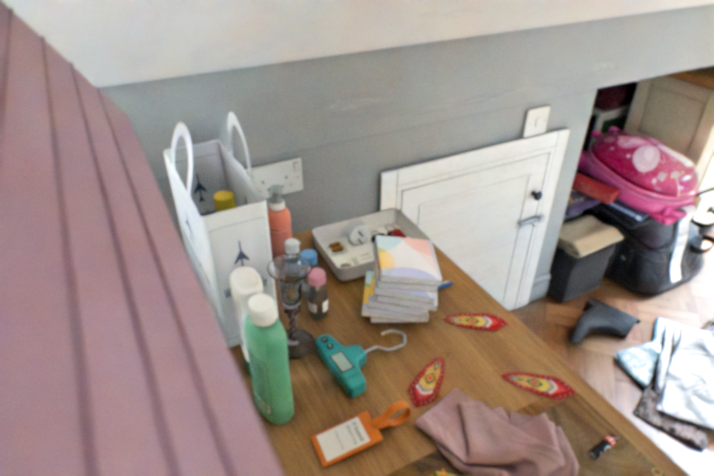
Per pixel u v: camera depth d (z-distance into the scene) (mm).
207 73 1099
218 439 194
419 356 902
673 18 1691
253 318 689
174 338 228
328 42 1124
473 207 1677
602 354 1904
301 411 808
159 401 176
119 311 204
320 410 810
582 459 743
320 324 965
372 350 894
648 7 1568
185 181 993
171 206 1215
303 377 863
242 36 975
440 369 876
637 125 2435
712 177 2337
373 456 746
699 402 1657
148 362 190
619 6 1473
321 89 1238
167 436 165
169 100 1090
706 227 2162
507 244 1860
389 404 820
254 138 1222
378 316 948
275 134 1241
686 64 1843
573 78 1615
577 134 1764
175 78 1074
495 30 1368
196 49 974
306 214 1406
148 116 1087
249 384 850
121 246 252
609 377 1817
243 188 924
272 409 765
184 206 884
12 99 284
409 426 787
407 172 1474
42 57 416
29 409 127
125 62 944
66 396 142
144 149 1117
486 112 1524
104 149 365
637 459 744
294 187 1329
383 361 892
